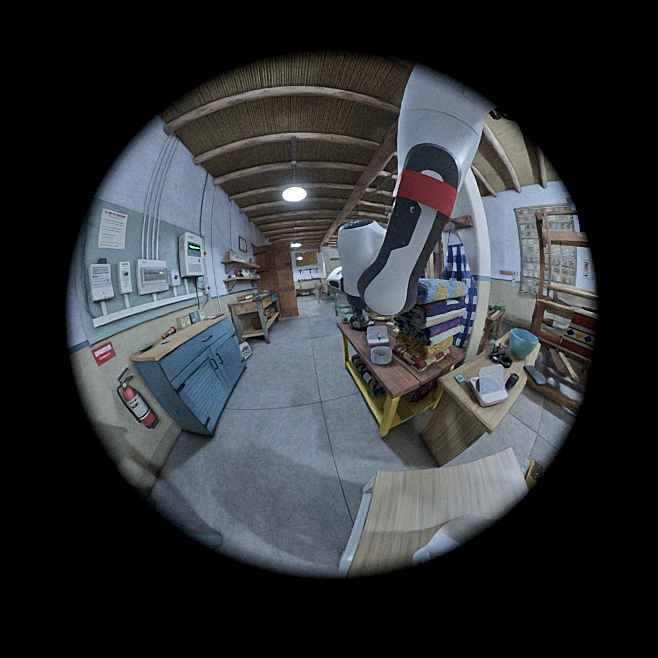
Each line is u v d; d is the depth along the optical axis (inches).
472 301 20.90
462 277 23.11
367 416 30.84
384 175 57.95
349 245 9.23
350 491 11.82
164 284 22.26
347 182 73.44
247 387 43.17
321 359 62.29
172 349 17.11
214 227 51.02
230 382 38.87
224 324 43.83
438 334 17.89
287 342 82.78
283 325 117.04
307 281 319.14
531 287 29.65
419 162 2.37
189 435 16.25
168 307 25.31
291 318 137.24
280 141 27.25
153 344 16.50
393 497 3.59
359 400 37.06
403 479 4.90
